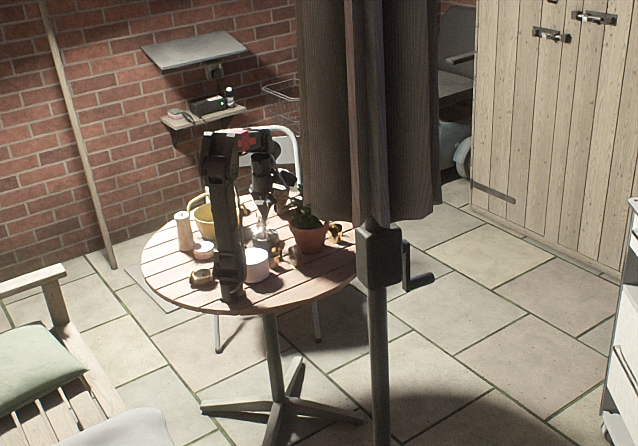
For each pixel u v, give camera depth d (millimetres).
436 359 2691
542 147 3211
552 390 2498
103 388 2011
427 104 1062
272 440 2293
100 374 2068
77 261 3547
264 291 1888
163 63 3269
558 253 3321
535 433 2323
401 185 1143
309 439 2364
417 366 2661
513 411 2419
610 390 2160
